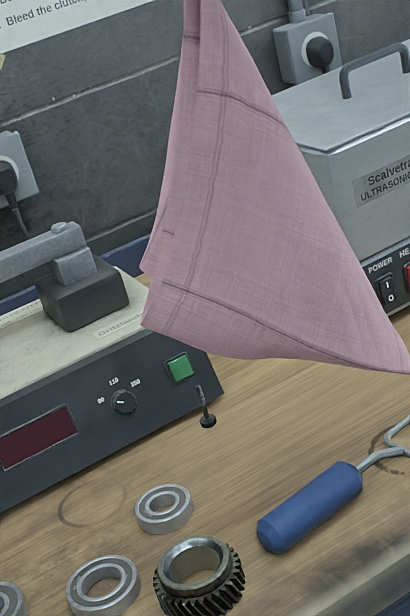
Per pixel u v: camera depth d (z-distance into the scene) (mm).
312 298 679
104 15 1206
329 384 957
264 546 756
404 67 1076
